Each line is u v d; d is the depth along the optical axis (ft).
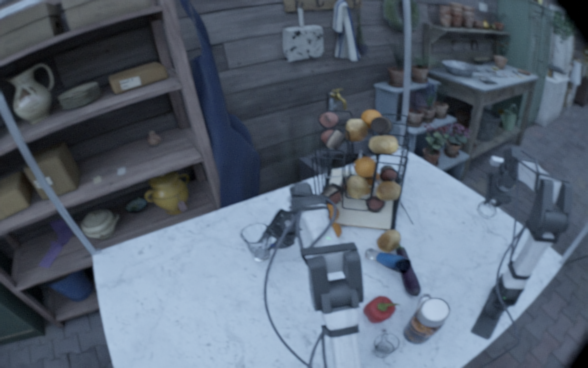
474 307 2.371
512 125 7.772
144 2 2.896
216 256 3.409
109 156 4.737
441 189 3.829
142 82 3.701
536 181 1.683
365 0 5.332
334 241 1.927
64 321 5.181
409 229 3.354
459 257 2.896
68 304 5.183
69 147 4.574
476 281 2.602
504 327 2.090
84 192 3.958
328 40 5.387
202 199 5.495
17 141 2.409
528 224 1.782
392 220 3.347
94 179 4.201
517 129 7.963
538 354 3.208
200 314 2.804
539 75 7.449
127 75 3.585
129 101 3.402
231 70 5.043
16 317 4.277
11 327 4.372
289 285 2.984
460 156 6.622
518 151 2.382
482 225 3.189
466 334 2.166
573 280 4.090
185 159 4.292
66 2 2.443
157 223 5.105
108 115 4.588
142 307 2.911
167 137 4.973
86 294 5.283
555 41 8.470
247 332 2.598
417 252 3.067
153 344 2.543
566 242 4.926
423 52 6.507
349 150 3.317
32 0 1.711
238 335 2.580
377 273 2.943
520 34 6.420
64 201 3.846
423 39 6.256
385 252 3.145
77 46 3.879
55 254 4.684
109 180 4.119
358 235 3.402
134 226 5.105
